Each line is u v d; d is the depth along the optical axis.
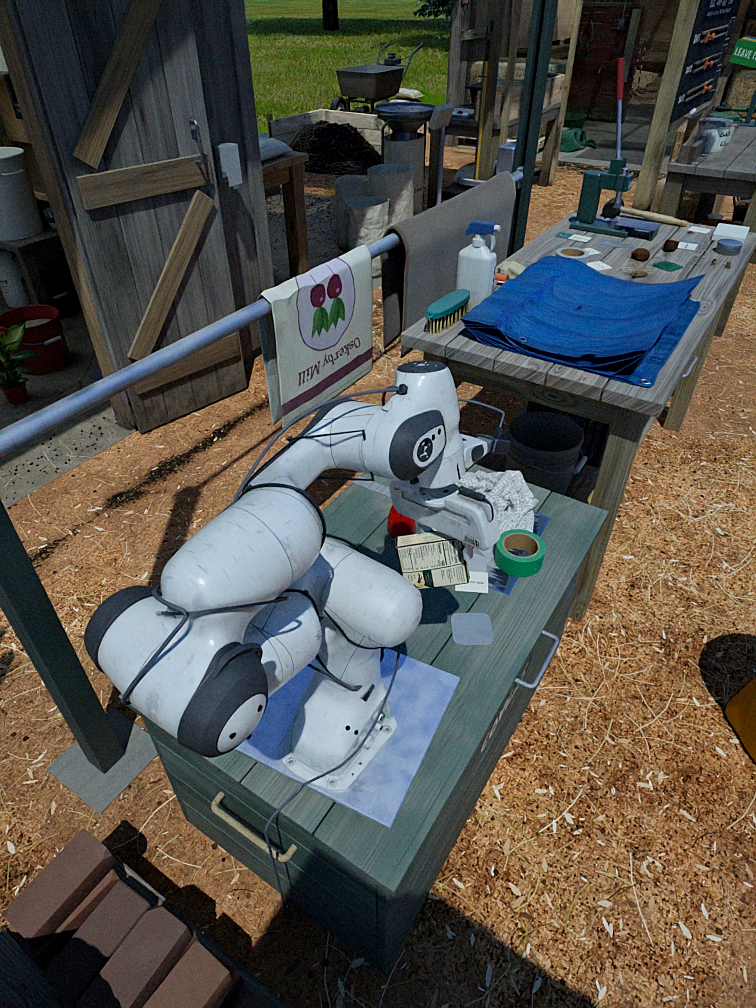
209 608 0.619
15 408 3.130
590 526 1.577
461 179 5.141
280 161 3.359
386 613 0.873
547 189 6.249
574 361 1.632
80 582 2.231
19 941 1.261
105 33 2.132
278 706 1.179
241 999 1.187
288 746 1.109
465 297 1.818
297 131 7.085
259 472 0.792
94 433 2.955
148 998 1.181
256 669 0.647
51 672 1.412
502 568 1.455
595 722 1.804
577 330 1.731
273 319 1.641
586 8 8.435
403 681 1.220
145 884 1.390
